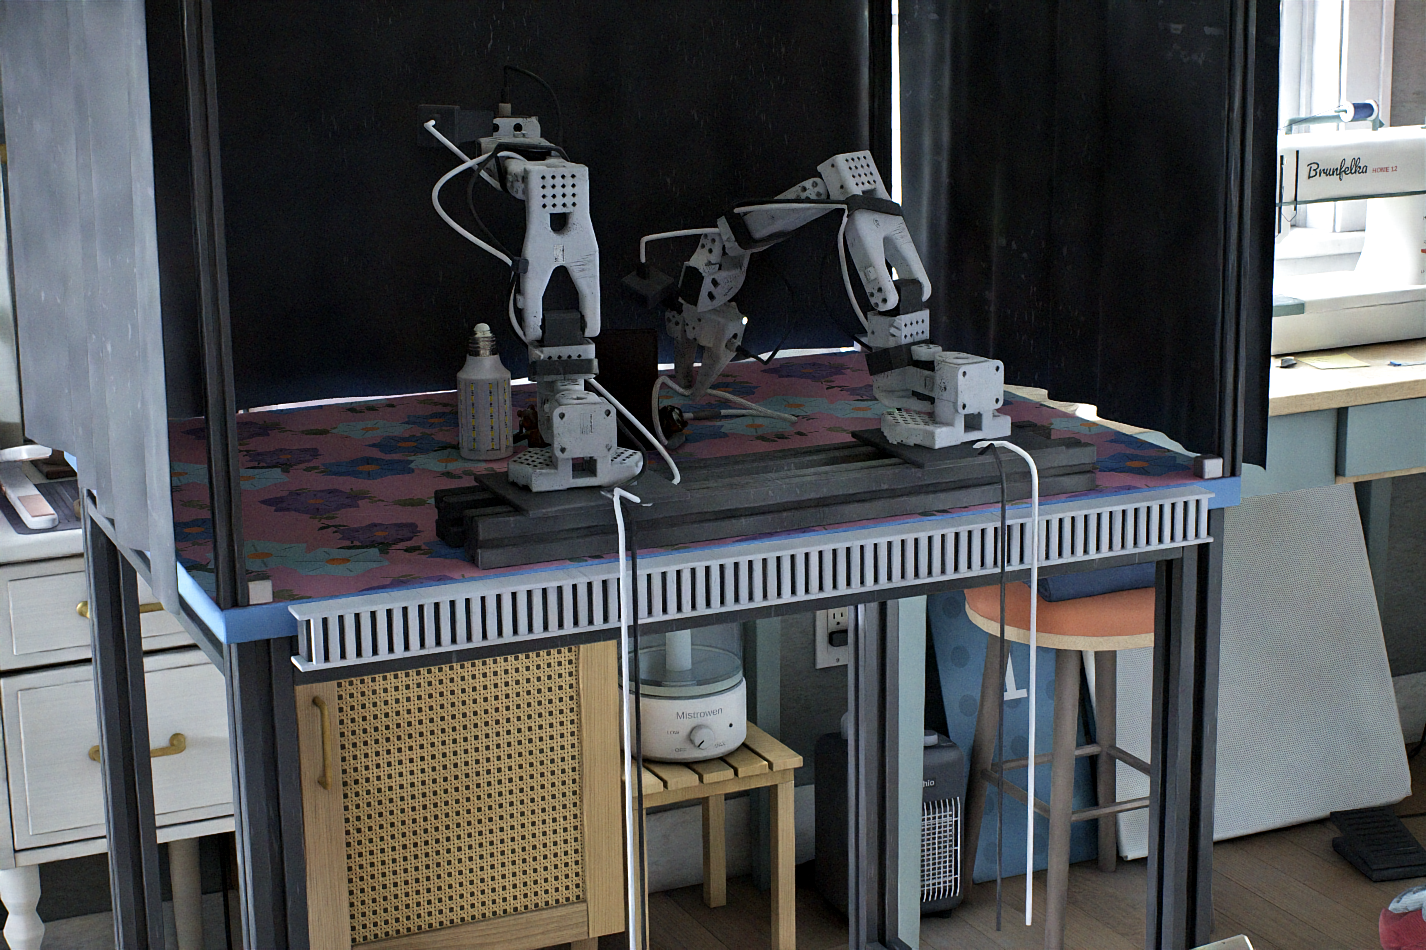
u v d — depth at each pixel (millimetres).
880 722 2928
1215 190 2288
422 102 2616
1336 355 3592
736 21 2745
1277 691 3893
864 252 2223
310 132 2582
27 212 2407
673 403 2604
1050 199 2581
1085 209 2514
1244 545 3911
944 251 2758
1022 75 2573
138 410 2054
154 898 2613
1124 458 2337
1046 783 3766
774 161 2810
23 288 2451
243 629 1928
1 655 2752
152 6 2489
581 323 2121
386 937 3106
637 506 2050
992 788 3731
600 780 3175
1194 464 2263
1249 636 3890
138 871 2610
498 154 2195
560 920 3193
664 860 3690
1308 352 3629
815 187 2258
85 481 2295
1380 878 3671
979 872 3704
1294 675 3909
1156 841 2364
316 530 2139
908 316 2233
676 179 2753
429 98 2618
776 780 3376
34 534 2734
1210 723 2324
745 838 3739
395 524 2154
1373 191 3644
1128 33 2385
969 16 2648
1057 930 3408
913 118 2805
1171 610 2298
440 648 1961
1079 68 2483
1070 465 2207
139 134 1841
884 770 2938
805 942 3515
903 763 3251
